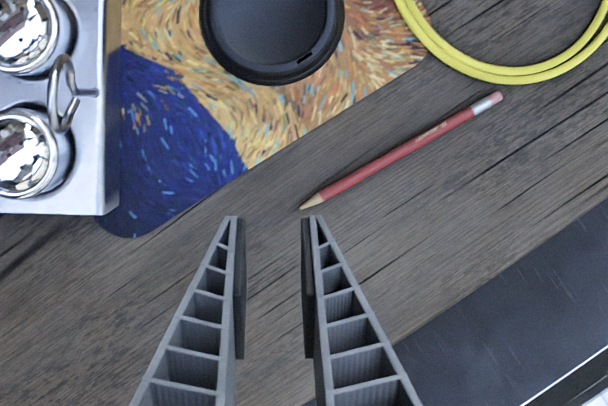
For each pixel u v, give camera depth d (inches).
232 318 6.65
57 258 18.09
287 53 13.47
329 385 5.57
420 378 43.92
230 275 6.80
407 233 18.32
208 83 17.63
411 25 17.44
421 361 43.78
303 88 17.73
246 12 13.41
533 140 18.14
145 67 17.53
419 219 18.29
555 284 43.49
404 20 17.60
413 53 17.71
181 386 5.53
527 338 43.86
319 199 17.87
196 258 18.22
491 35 17.77
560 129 18.13
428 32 17.47
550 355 44.06
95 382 18.53
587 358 44.18
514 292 43.45
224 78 17.63
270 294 18.40
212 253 7.11
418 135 17.85
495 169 18.20
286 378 18.69
